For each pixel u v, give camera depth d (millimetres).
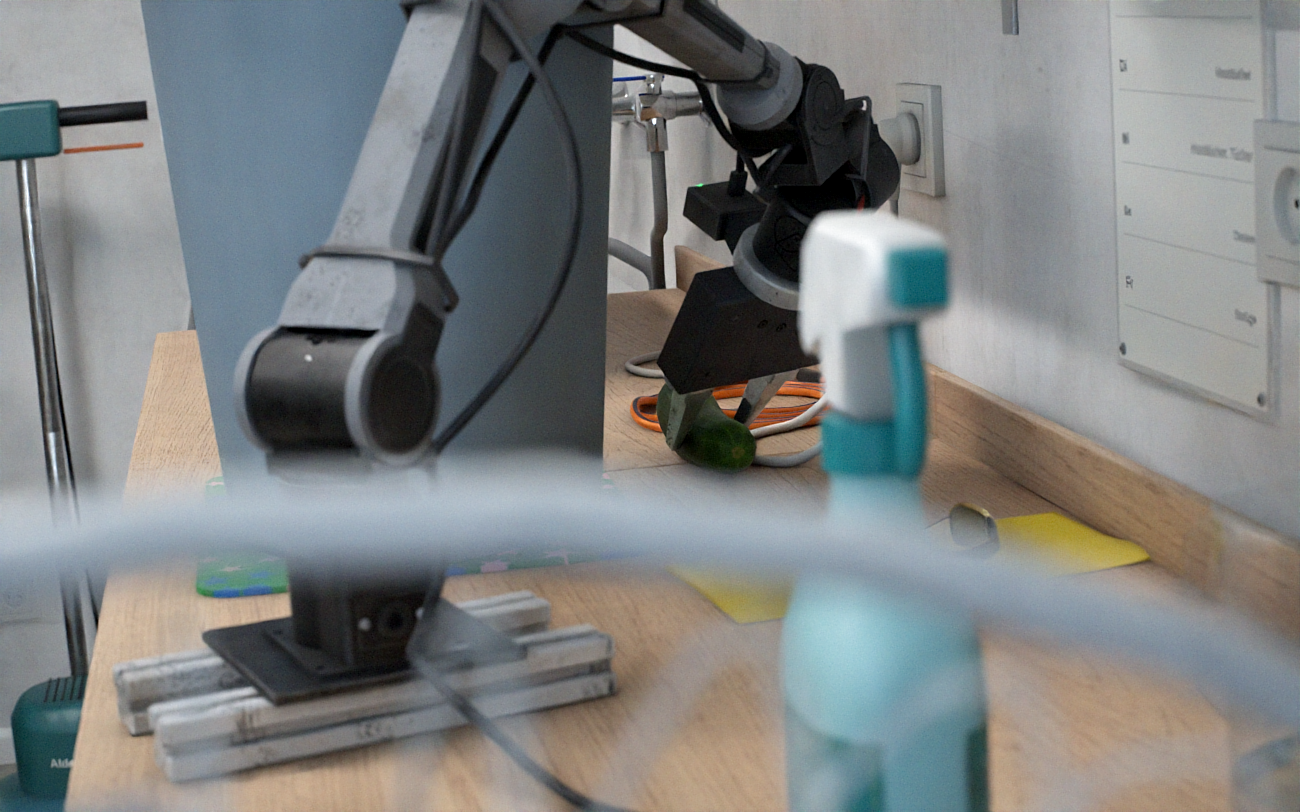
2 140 3264
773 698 1043
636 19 1205
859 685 647
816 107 1363
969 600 194
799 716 182
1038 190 1438
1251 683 203
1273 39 1082
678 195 2608
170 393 2012
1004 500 1411
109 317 3593
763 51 1315
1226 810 860
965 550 195
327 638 1012
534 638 1060
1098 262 1347
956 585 194
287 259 1257
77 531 173
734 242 1469
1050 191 1416
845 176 1416
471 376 1279
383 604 996
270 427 1023
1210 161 1162
